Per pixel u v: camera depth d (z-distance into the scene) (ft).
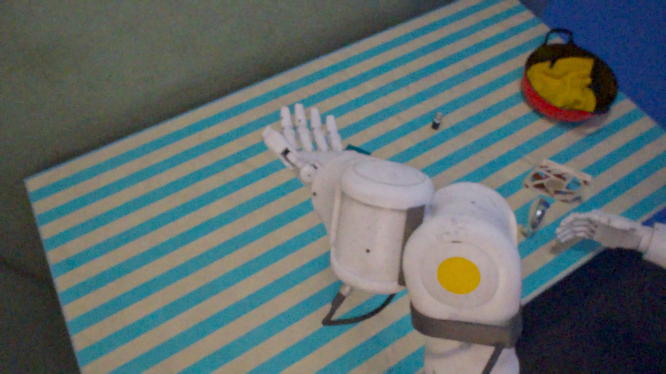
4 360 3.827
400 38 4.464
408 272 1.045
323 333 3.061
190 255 3.298
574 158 3.832
